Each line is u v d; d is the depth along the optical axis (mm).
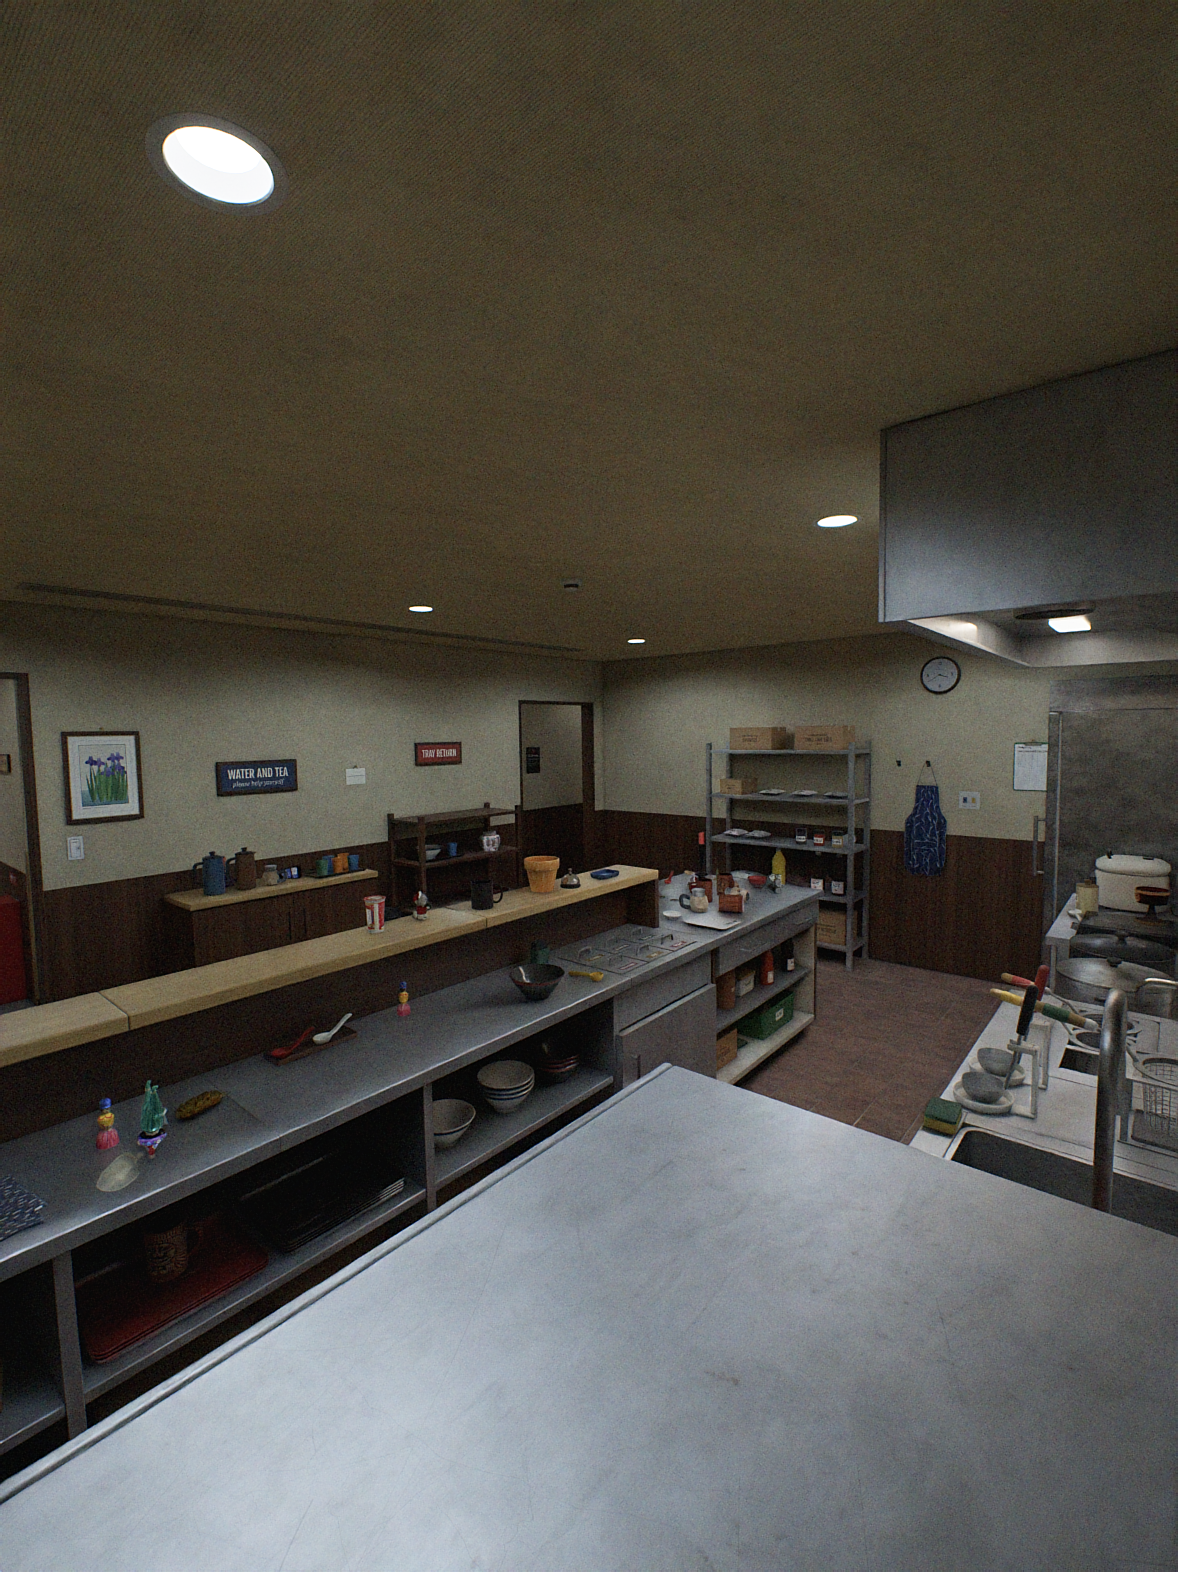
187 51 697
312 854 4648
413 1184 1953
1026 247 1011
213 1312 1515
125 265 1018
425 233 969
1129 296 1128
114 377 1335
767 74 737
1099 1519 300
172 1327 1476
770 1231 487
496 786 5873
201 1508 312
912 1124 3088
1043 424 1419
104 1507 312
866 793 5246
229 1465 332
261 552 2626
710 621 4467
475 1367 384
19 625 3430
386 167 853
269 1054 1982
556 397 1457
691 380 1395
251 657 4301
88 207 903
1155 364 1298
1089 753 3704
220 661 4163
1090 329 1223
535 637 5073
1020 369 1362
